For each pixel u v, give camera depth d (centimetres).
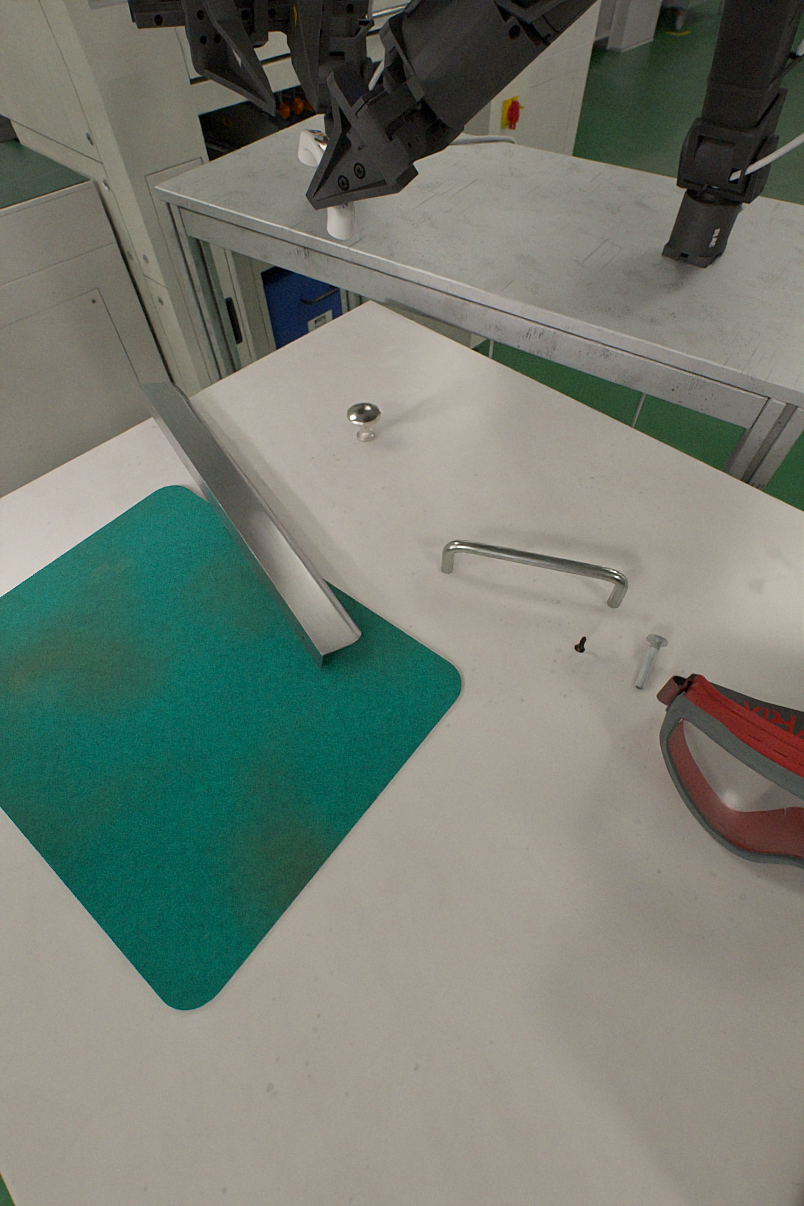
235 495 47.9
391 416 56.1
